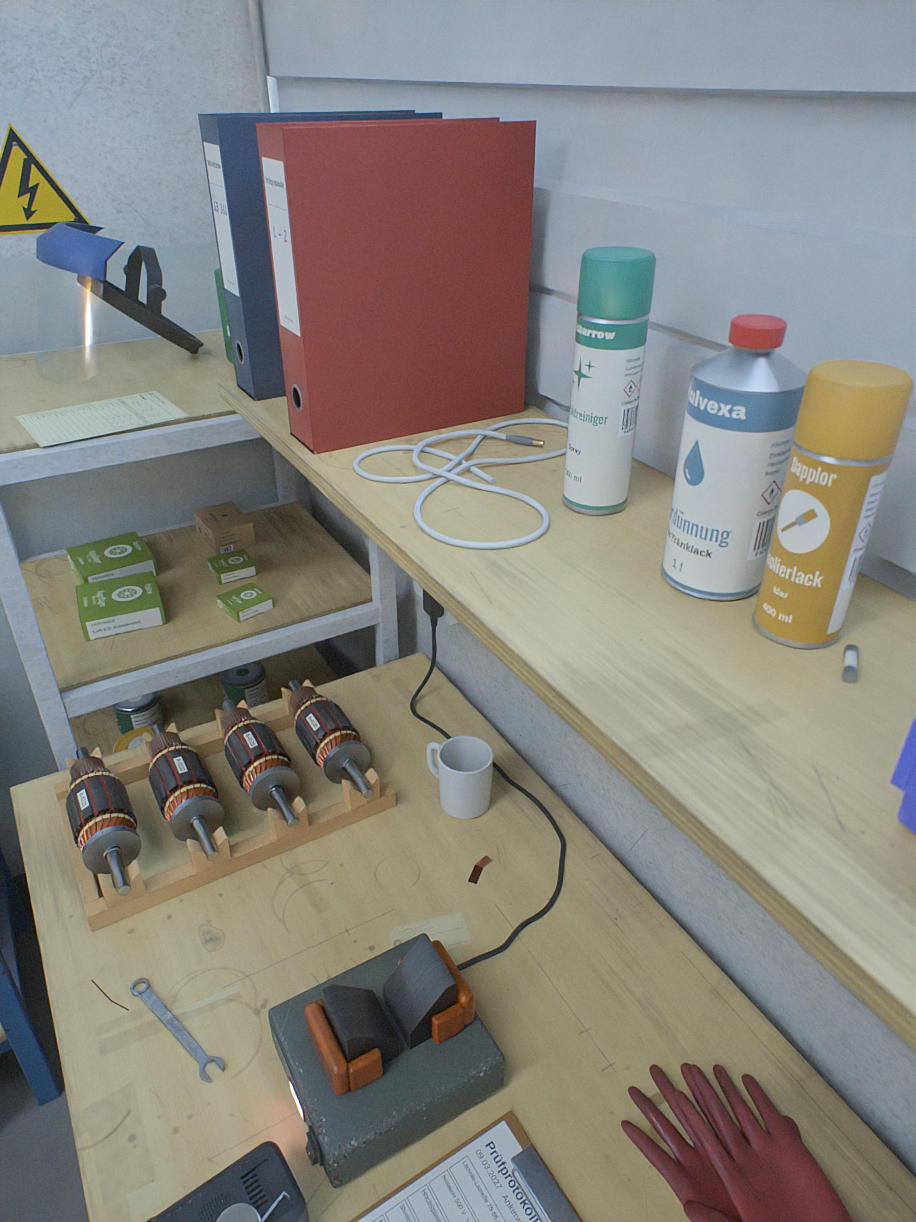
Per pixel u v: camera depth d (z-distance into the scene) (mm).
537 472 920
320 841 1222
